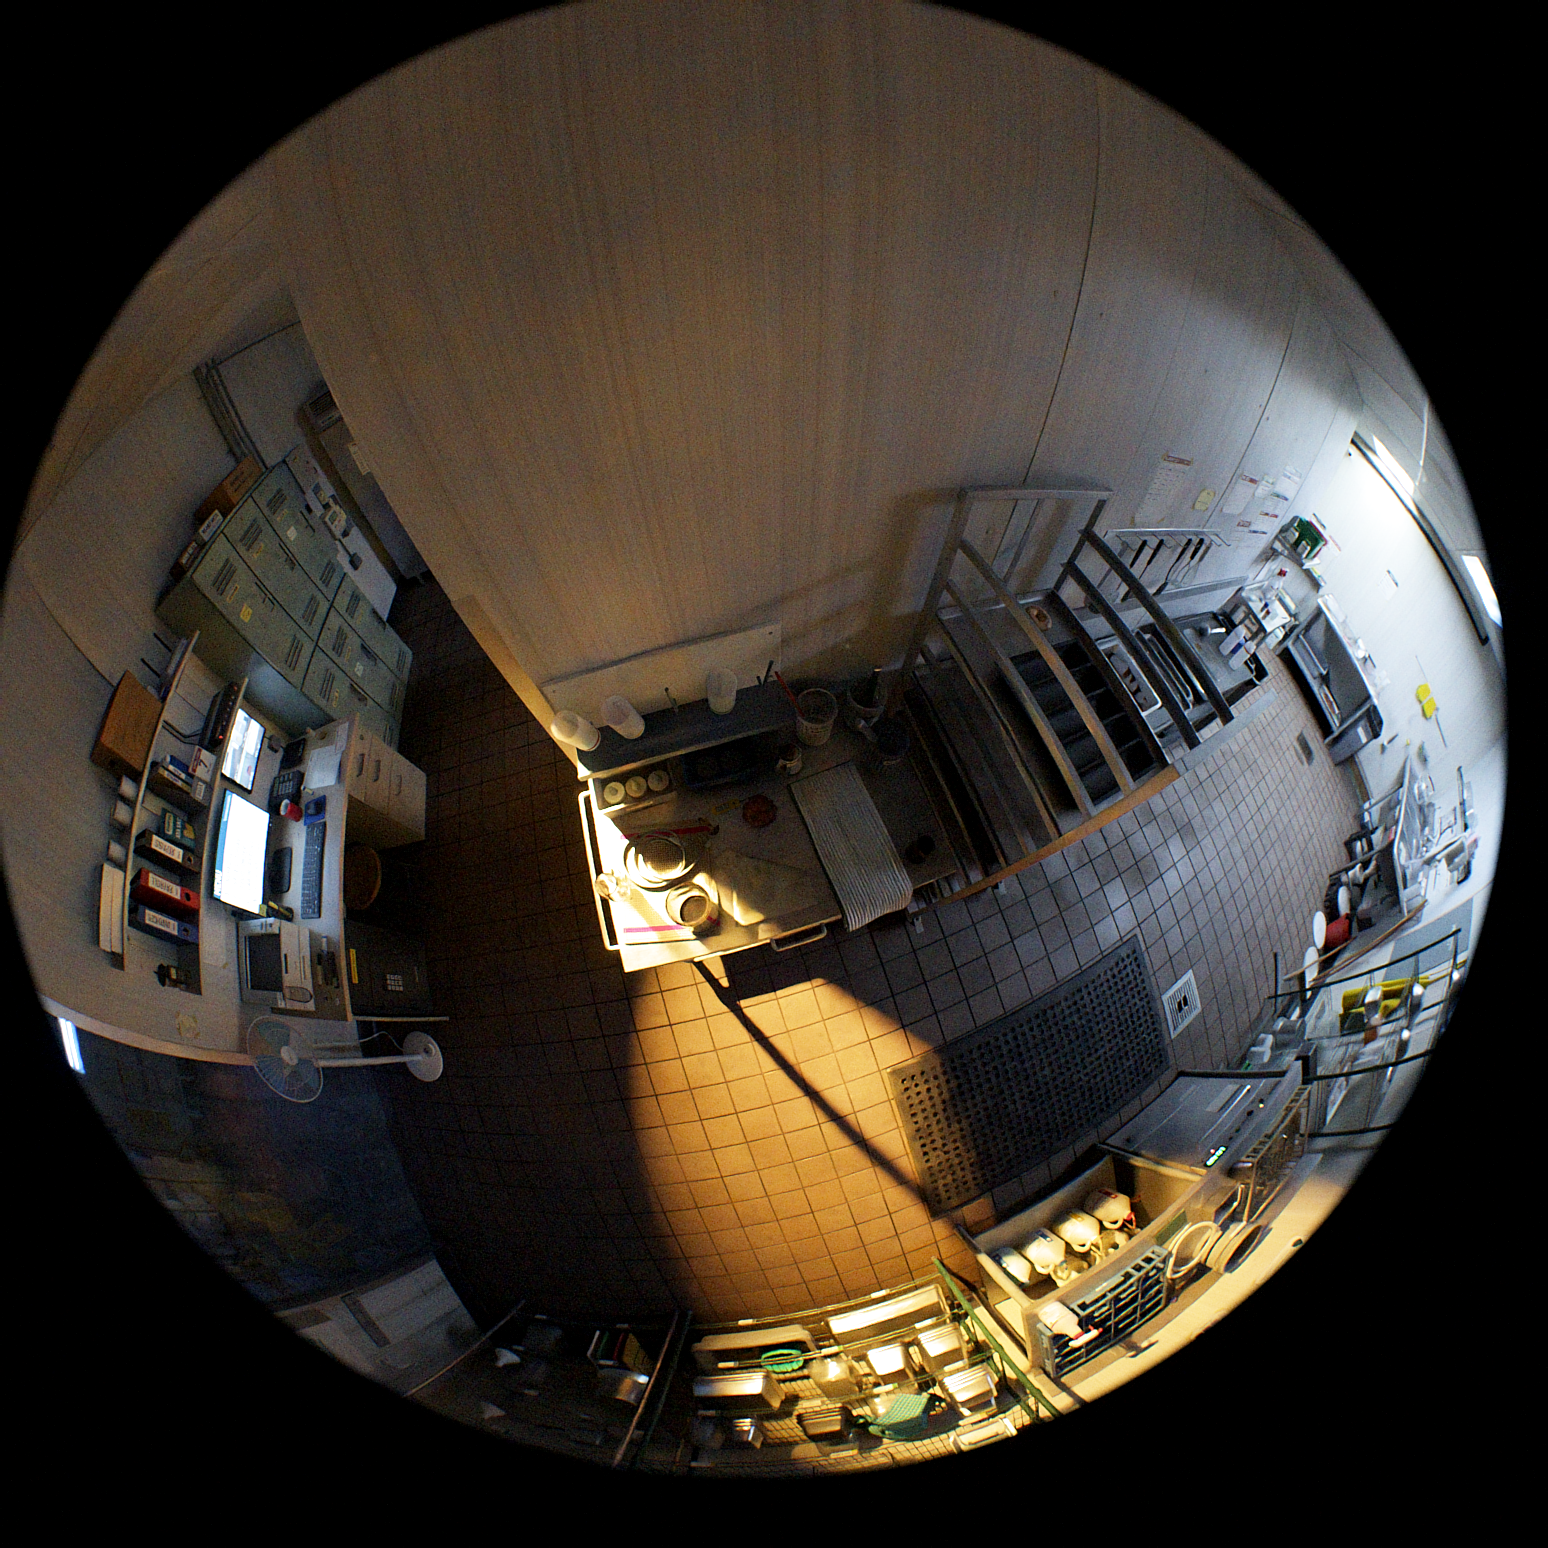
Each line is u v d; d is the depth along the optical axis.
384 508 2.447
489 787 2.286
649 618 0.927
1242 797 1.945
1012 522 0.930
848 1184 1.274
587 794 1.307
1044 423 0.683
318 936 1.156
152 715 0.618
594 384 0.493
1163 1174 0.651
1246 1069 0.909
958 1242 1.000
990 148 0.176
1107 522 0.989
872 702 1.350
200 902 0.694
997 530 0.949
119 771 0.454
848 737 1.334
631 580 0.828
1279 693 2.334
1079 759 0.899
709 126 0.180
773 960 1.833
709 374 0.528
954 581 1.083
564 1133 1.414
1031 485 0.791
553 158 0.178
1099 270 0.345
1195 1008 1.385
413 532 0.572
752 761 1.286
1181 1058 1.258
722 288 0.412
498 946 1.865
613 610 0.878
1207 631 1.545
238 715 1.238
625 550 0.765
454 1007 1.698
